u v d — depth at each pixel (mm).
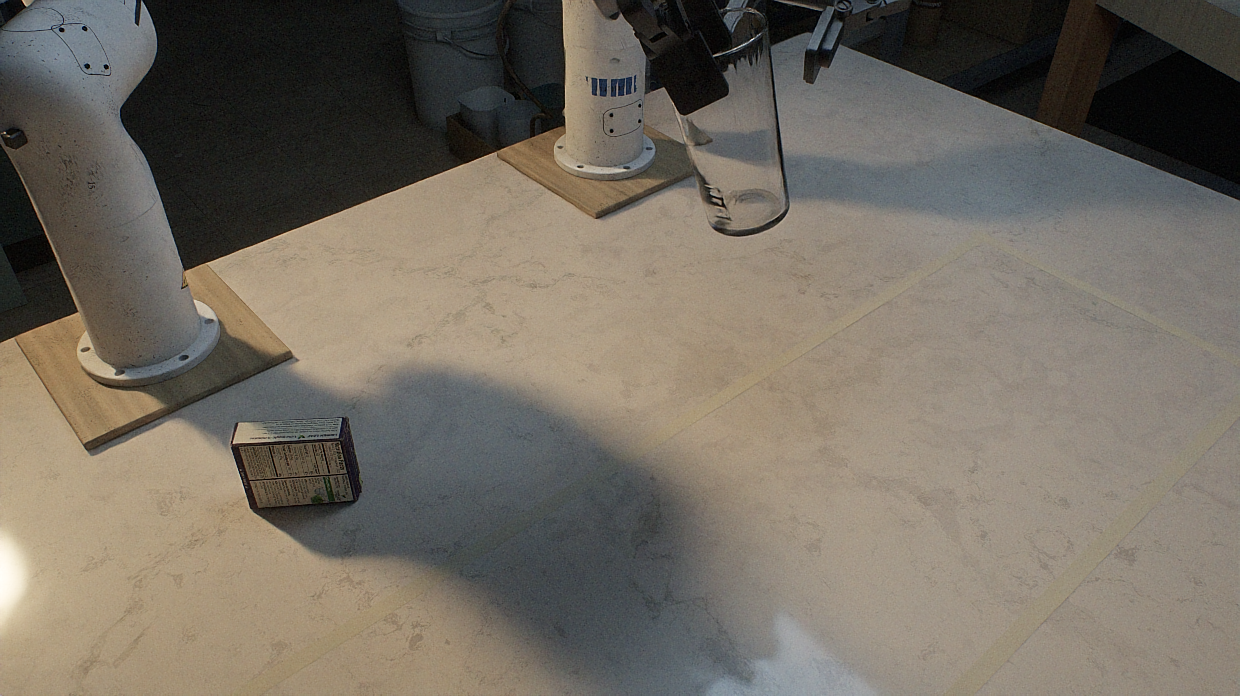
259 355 937
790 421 887
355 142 2893
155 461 844
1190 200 1184
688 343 971
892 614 730
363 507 806
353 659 698
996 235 1122
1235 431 881
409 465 842
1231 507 813
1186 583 754
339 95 3129
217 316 983
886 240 1113
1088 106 1852
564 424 882
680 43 545
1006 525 796
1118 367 947
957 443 867
